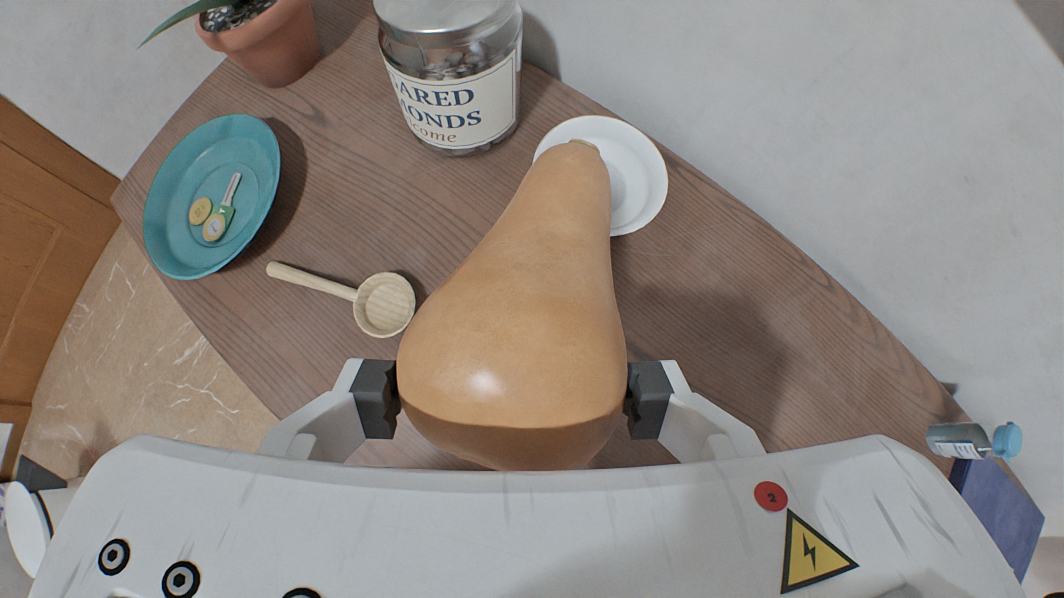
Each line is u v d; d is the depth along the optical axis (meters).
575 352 0.100
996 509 0.234
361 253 0.279
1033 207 0.136
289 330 0.265
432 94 0.223
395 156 0.297
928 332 0.277
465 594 0.055
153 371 0.986
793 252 0.297
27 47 0.452
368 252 0.280
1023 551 0.222
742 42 0.210
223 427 0.972
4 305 0.695
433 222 0.287
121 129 0.897
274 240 0.278
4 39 0.371
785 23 0.181
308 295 0.271
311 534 0.060
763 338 0.281
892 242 0.245
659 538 0.064
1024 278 0.167
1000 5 0.087
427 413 0.102
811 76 0.197
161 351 1.002
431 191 0.292
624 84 0.306
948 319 0.249
